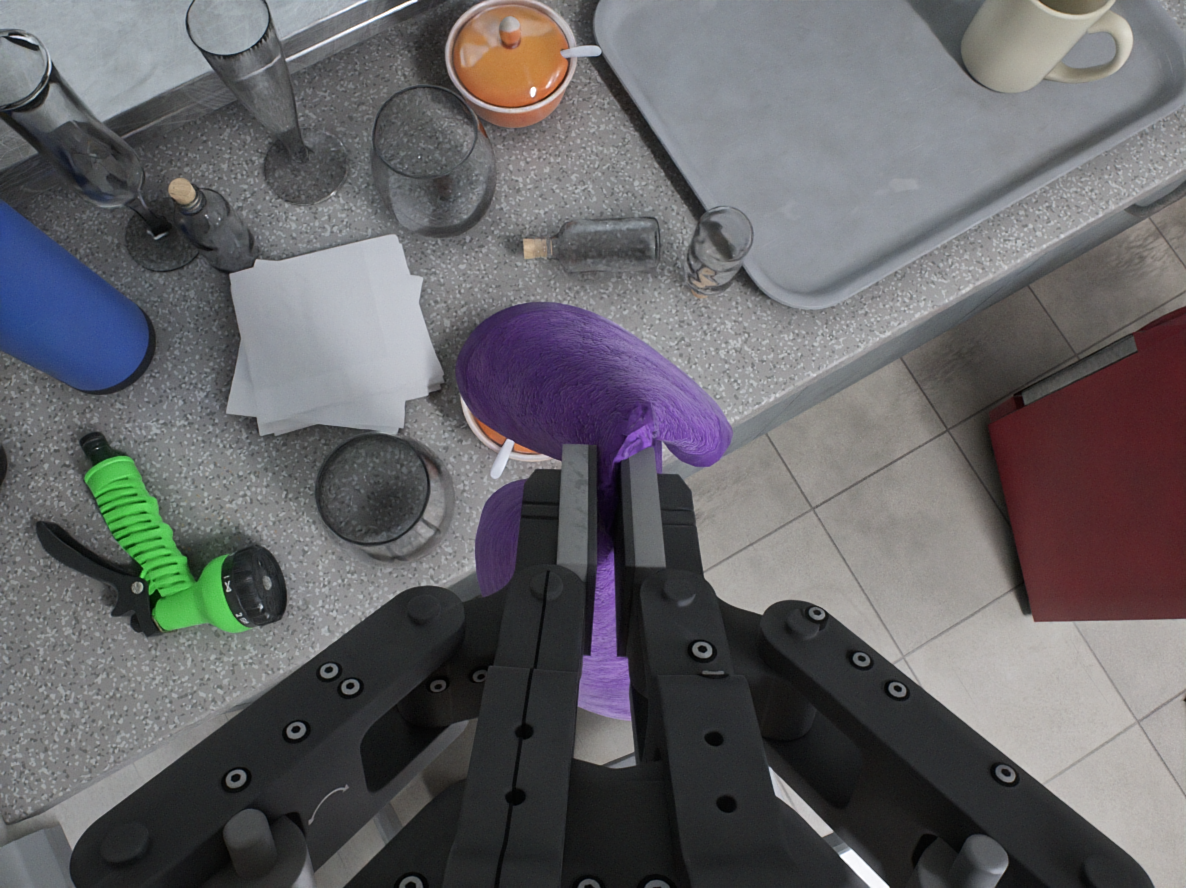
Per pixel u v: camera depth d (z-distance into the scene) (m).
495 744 0.106
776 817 0.099
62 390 0.642
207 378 0.647
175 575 0.591
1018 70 0.675
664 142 0.671
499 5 0.661
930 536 1.558
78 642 0.607
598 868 0.100
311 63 0.671
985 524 1.565
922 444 1.592
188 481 0.631
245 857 0.101
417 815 0.107
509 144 0.691
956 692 1.505
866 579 1.540
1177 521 1.128
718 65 0.706
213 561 0.579
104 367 0.600
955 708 1.500
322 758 0.112
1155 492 1.162
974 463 1.587
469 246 0.673
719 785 0.102
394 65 0.702
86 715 0.597
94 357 0.584
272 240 0.670
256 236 0.670
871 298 0.673
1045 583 1.452
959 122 0.702
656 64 0.705
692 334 0.663
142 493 0.604
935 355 1.627
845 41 0.714
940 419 1.602
